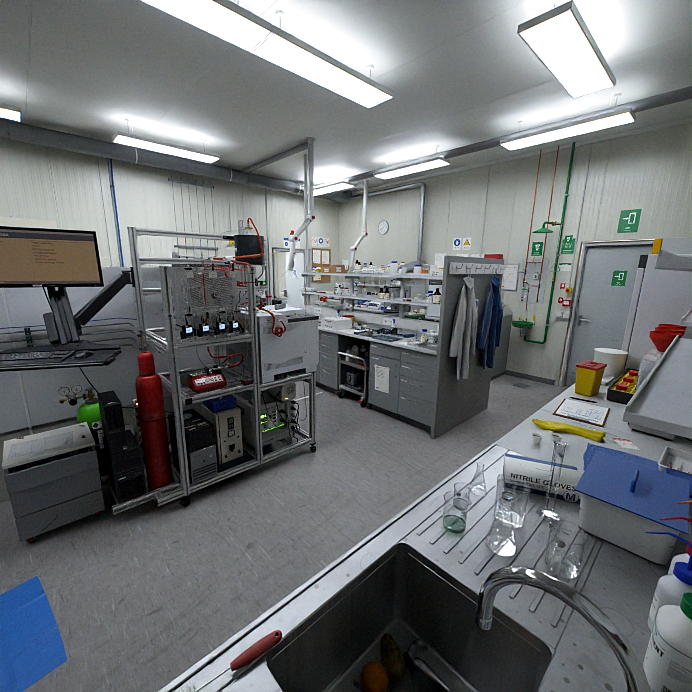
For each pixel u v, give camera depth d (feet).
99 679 4.636
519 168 16.701
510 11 7.433
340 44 8.608
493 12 7.469
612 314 14.993
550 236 16.142
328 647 2.772
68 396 8.139
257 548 6.835
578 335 16.036
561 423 5.704
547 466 4.135
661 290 7.851
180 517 7.649
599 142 14.351
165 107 12.160
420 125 13.366
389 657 2.958
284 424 10.271
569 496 3.847
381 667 2.850
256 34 7.144
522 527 3.459
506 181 17.214
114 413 7.024
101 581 6.073
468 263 10.762
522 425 5.747
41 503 6.773
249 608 5.630
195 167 17.471
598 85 8.904
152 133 14.562
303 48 7.571
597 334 15.492
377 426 12.216
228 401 8.838
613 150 14.061
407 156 17.046
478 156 16.893
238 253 9.618
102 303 7.885
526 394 15.607
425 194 20.635
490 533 3.374
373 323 14.924
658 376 3.013
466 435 11.644
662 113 12.071
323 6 7.368
